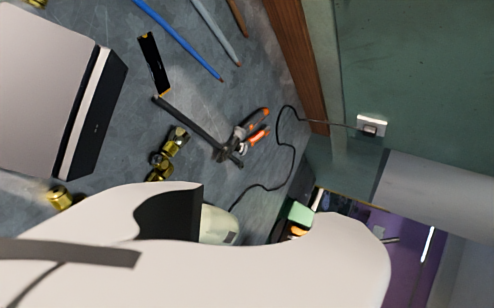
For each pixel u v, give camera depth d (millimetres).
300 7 442
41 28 180
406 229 6405
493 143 538
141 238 80
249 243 763
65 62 191
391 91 548
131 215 68
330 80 654
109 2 239
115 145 298
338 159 1208
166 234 100
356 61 513
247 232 723
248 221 705
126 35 267
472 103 460
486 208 942
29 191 228
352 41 466
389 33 408
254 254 58
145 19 280
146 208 82
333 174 1494
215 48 394
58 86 191
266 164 693
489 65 371
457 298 4430
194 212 119
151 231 89
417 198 1217
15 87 179
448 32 354
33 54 180
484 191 817
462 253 4890
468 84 424
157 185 104
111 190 84
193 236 124
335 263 58
